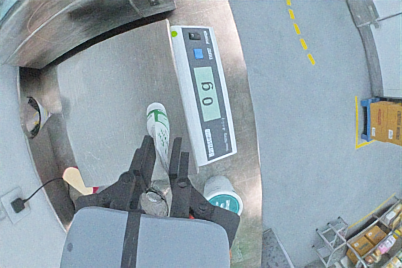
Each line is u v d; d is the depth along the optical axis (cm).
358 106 123.3
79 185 39.4
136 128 31.5
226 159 42.9
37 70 36.9
